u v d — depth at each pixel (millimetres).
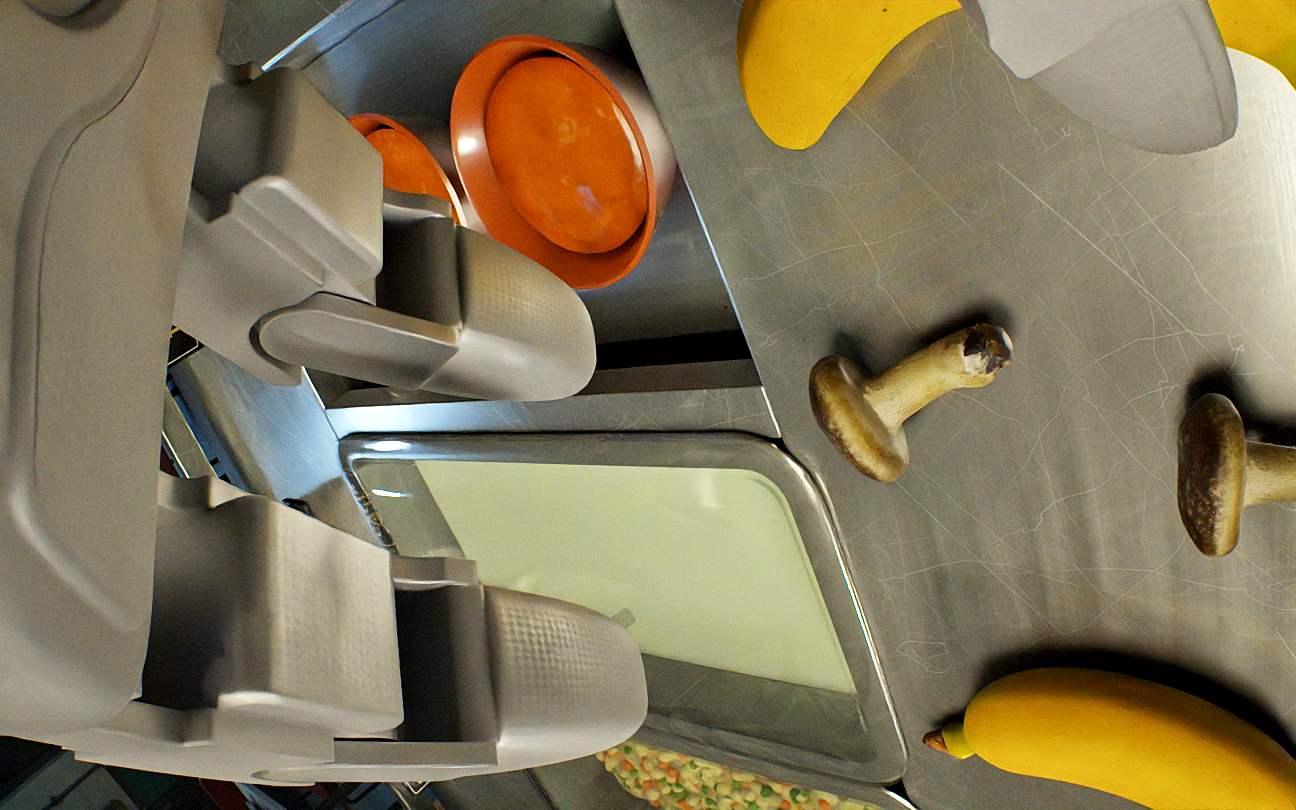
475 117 331
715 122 262
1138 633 263
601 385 368
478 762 106
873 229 250
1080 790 313
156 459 61
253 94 107
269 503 84
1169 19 53
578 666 121
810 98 209
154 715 72
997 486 270
